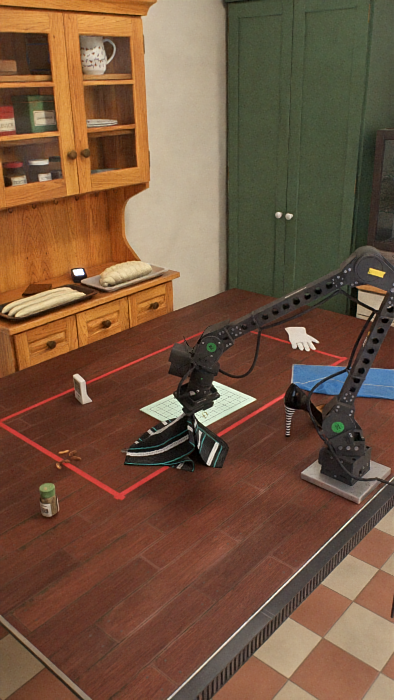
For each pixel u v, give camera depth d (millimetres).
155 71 2979
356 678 1893
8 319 2321
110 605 1232
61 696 1856
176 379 2145
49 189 2326
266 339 2454
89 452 1737
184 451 1652
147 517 1476
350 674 1906
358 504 1506
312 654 1974
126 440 1791
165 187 3224
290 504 1510
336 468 1554
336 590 2216
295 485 1580
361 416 1891
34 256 2690
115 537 1414
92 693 1056
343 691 1854
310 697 1838
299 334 2470
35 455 1728
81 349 2398
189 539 1403
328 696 1840
